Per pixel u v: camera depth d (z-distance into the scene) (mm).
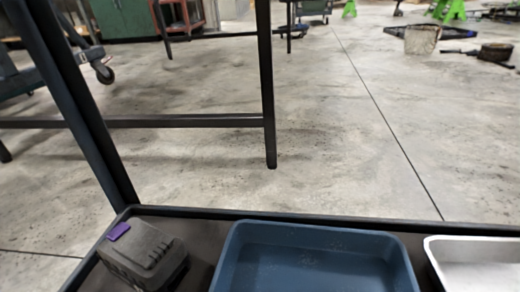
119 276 400
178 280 391
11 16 323
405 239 435
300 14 3677
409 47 2081
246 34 2441
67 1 4257
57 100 386
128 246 377
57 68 385
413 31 2009
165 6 3864
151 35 3659
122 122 950
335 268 398
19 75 1421
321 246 427
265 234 441
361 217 457
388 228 451
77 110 421
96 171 462
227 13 5293
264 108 835
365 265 398
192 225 501
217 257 437
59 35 360
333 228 412
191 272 418
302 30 2959
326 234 415
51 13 345
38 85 1808
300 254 424
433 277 363
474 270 378
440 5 3410
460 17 3296
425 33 1964
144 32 3651
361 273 388
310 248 431
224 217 502
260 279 394
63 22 1697
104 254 385
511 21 2838
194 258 439
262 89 800
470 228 422
